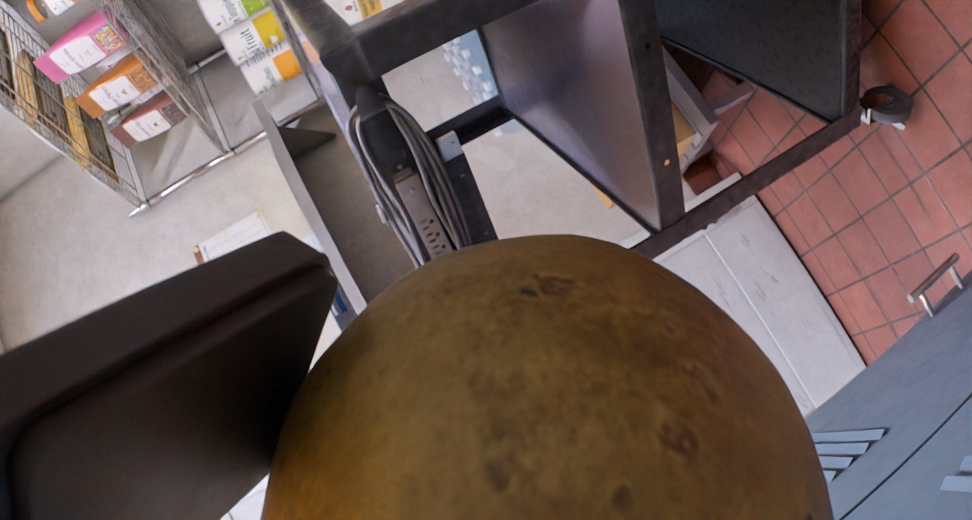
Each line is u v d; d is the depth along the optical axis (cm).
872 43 116.2
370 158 74.0
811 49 111.8
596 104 106.2
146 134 181.2
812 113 121.2
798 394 174.4
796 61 118.0
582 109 113.0
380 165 77.5
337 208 206.7
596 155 118.8
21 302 198.0
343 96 70.5
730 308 182.7
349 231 204.5
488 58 146.5
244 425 5.7
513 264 5.3
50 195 209.4
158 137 214.8
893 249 142.5
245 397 5.4
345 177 209.6
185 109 181.4
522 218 205.4
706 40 143.7
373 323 5.4
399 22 67.9
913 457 37.4
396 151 77.2
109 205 207.9
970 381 41.2
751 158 185.8
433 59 221.6
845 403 61.8
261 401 5.8
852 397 62.0
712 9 134.5
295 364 6.2
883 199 137.9
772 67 126.4
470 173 89.5
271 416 6.3
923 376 51.0
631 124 98.0
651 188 103.7
